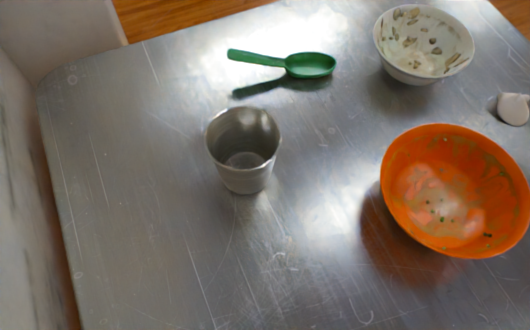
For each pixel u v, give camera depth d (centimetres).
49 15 52.9
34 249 40.3
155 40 54.6
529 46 54.8
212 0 167.3
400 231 42.0
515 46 54.7
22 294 34.7
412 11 51.2
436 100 50.2
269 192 44.0
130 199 43.5
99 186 44.2
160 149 46.5
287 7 58.0
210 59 53.1
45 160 53.9
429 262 40.5
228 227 42.1
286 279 39.6
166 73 51.9
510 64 53.2
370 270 40.1
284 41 54.8
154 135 47.4
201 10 164.4
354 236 41.7
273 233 41.8
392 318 38.0
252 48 54.1
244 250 40.9
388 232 42.0
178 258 40.5
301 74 50.0
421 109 49.5
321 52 51.8
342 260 40.5
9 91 50.3
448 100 50.2
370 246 41.2
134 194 43.8
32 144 51.3
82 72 51.9
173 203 43.3
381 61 49.8
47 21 53.5
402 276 39.8
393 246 41.3
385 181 39.3
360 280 39.6
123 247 41.0
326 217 42.7
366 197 43.8
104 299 38.6
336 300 38.7
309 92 50.6
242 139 44.2
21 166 45.0
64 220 42.3
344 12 57.6
